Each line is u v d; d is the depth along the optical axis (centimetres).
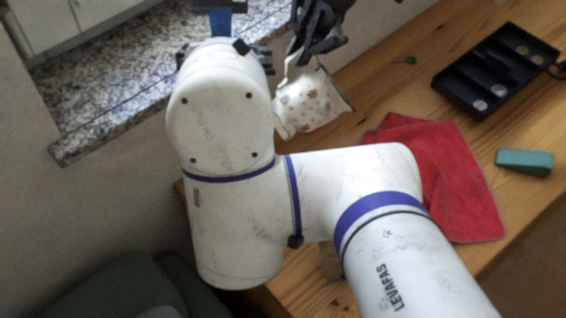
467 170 109.5
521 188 107.7
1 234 85.3
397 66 124.6
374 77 122.7
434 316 40.8
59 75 86.5
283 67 108.1
